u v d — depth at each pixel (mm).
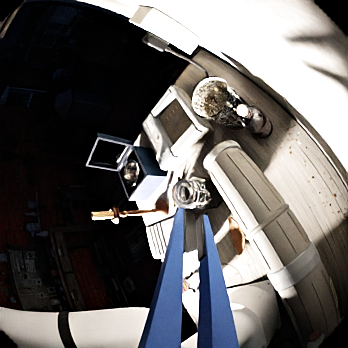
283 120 276
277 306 240
